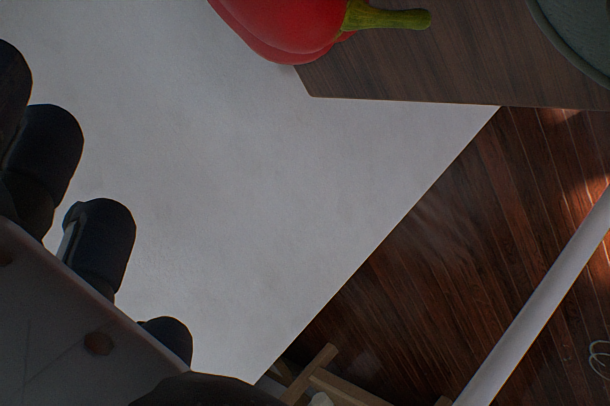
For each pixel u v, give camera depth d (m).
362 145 0.505
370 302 2.769
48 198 0.111
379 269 2.487
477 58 0.308
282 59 0.301
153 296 0.414
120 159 0.389
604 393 1.987
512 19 0.279
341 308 3.056
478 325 2.252
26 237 0.053
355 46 0.365
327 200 0.491
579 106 0.285
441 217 1.951
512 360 0.757
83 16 0.364
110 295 0.122
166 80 0.400
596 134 1.332
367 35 0.351
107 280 0.123
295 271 0.481
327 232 0.495
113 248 0.125
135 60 0.386
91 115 0.374
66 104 0.365
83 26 0.364
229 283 0.447
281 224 0.468
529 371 2.226
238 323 0.456
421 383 3.019
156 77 0.395
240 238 0.448
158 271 0.414
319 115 0.475
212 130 0.424
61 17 0.356
